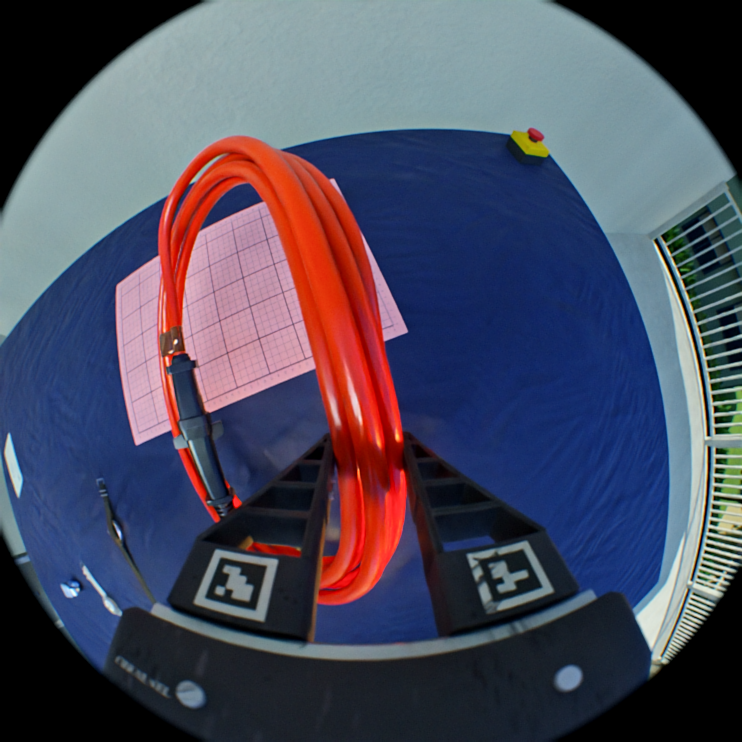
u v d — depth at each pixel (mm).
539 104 409
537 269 391
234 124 349
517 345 368
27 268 259
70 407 297
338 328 90
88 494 277
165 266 171
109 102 130
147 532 285
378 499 97
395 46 258
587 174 729
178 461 311
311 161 394
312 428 333
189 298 342
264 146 94
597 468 351
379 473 96
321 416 336
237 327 342
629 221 1200
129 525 282
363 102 399
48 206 200
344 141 408
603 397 369
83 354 314
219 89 251
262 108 339
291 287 354
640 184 750
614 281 409
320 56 257
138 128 228
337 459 109
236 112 322
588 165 668
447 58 292
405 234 380
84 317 323
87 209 302
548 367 367
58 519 249
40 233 230
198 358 332
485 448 344
